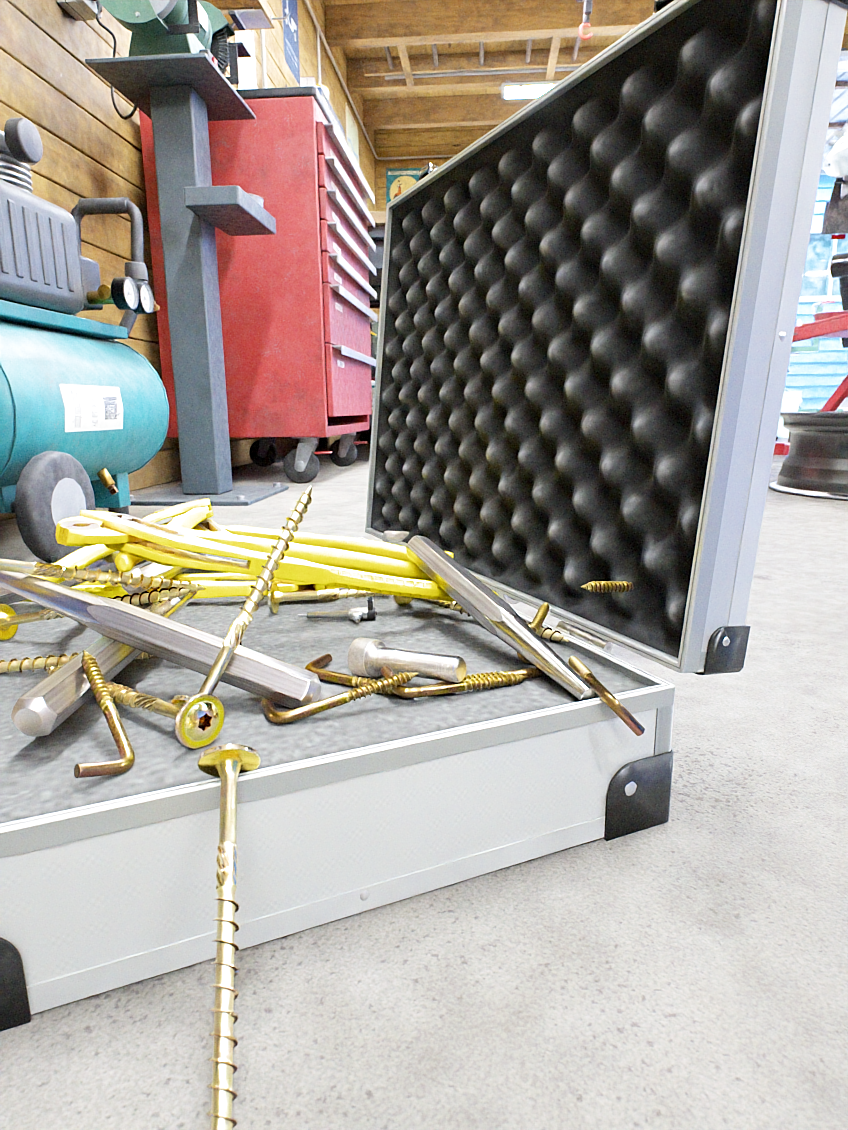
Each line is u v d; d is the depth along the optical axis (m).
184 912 0.258
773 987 0.251
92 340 1.164
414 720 0.310
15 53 1.349
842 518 1.287
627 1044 0.229
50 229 1.011
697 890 0.302
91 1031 0.236
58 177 1.487
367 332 2.418
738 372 0.316
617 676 0.359
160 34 1.410
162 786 0.257
